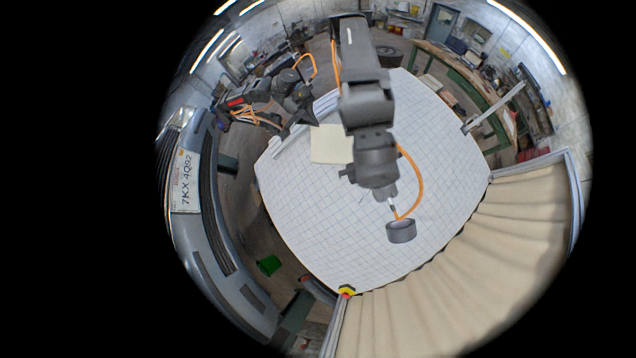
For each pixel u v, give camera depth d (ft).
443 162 1.544
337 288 0.915
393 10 5.023
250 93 0.440
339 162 1.344
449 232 1.261
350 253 1.187
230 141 4.046
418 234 1.279
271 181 1.389
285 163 1.479
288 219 1.256
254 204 3.188
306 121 1.028
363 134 0.511
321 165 1.493
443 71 5.787
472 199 1.390
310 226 1.265
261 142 4.051
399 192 1.433
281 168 1.456
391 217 1.349
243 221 2.686
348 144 1.307
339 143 1.259
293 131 1.474
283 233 1.171
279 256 2.568
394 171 0.455
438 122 1.715
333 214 1.336
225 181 3.104
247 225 2.689
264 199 1.291
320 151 1.285
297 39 3.972
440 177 1.487
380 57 4.086
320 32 9.712
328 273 1.031
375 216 1.350
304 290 1.883
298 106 0.829
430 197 1.417
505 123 1.411
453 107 3.805
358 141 0.490
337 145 1.259
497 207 0.863
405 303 0.462
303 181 1.427
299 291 1.758
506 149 4.408
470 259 0.579
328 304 1.001
